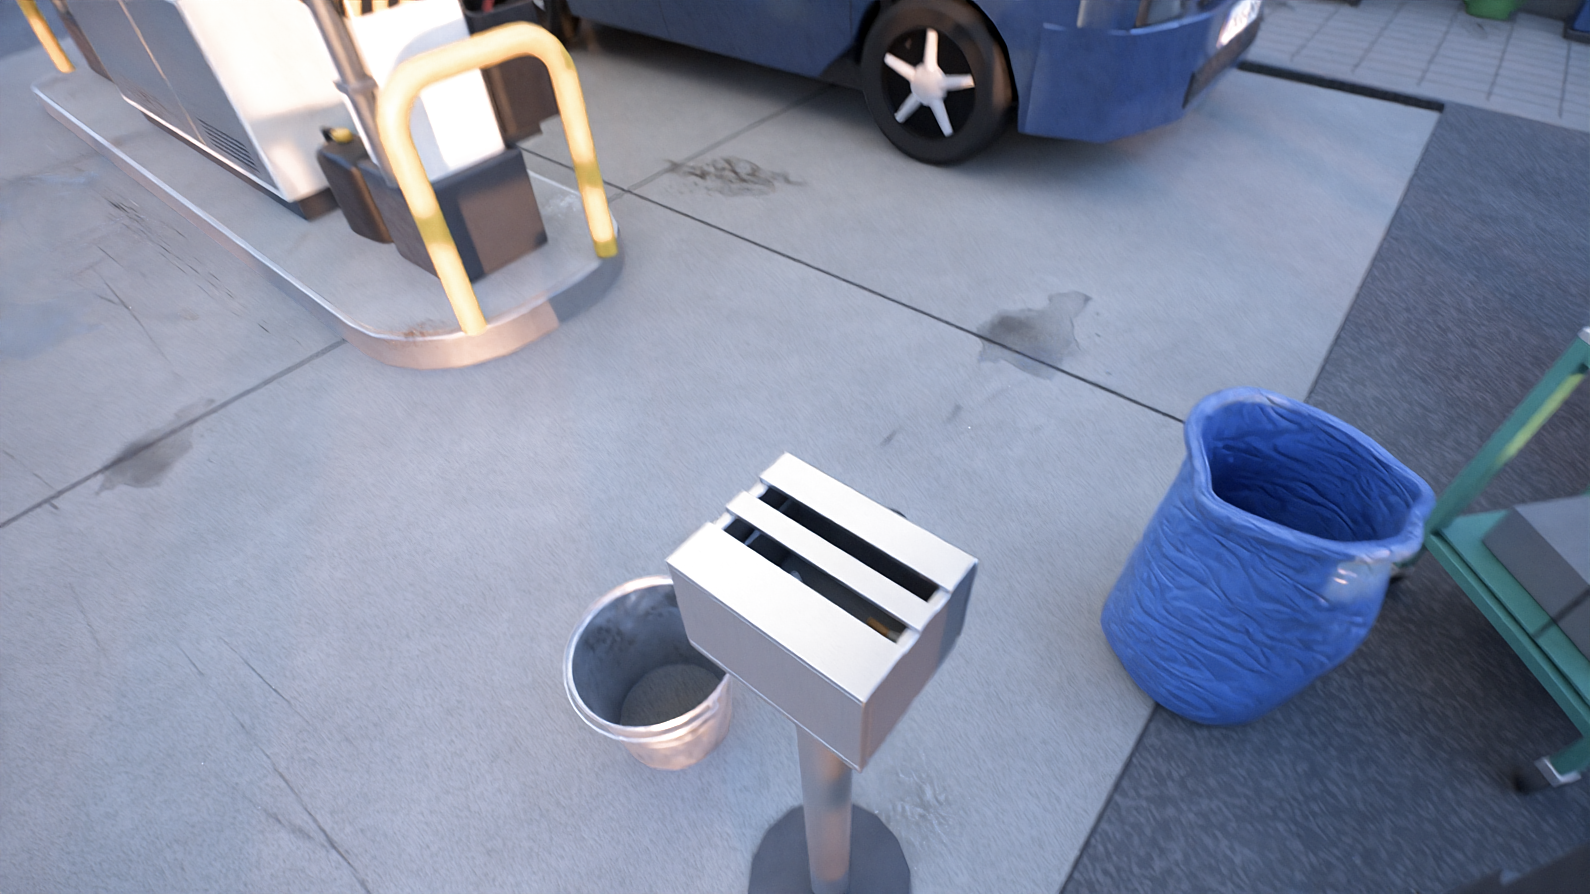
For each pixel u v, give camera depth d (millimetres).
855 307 2296
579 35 4218
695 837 1252
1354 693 1389
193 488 1847
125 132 3187
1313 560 983
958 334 2188
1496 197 2673
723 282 2413
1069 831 1239
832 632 514
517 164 2185
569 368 2133
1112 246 2499
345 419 2011
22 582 1655
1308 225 2564
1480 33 3902
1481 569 1318
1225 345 2119
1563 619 1221
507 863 1230
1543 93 3332
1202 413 1135
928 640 547
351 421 2004
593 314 2313
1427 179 2778
